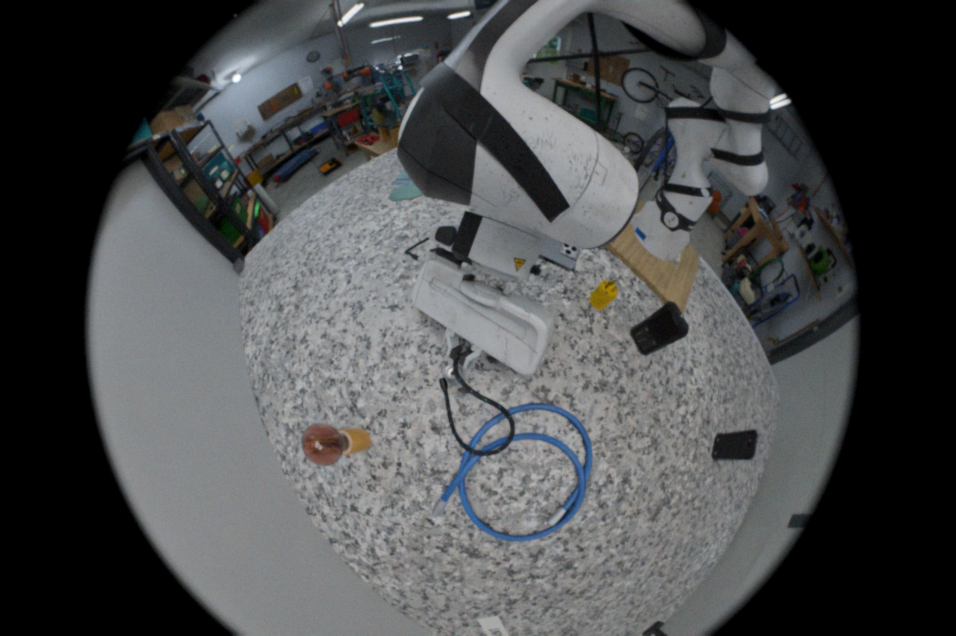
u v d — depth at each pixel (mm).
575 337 377
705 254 1583
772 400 244
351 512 266
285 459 294
